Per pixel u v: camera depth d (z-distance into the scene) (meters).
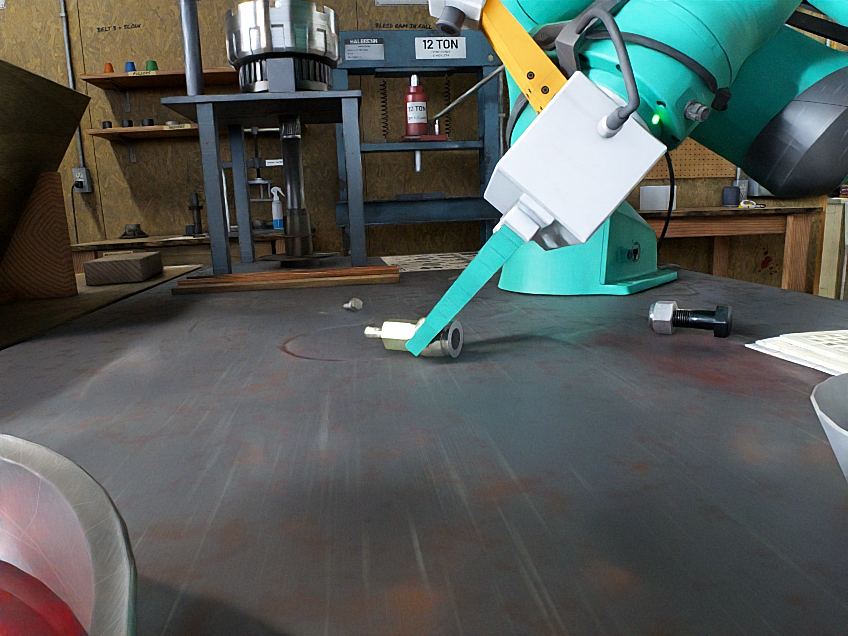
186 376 0.353
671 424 0.246
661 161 2.744
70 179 2.480
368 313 0.539
